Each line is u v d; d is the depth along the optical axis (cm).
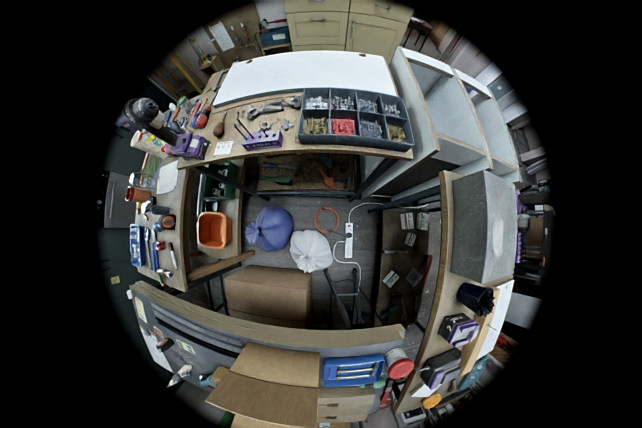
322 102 29.4
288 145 30.5
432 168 40.8
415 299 80.3
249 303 71.4
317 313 107.7
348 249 106.3
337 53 29.6
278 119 30.5
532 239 80.5
